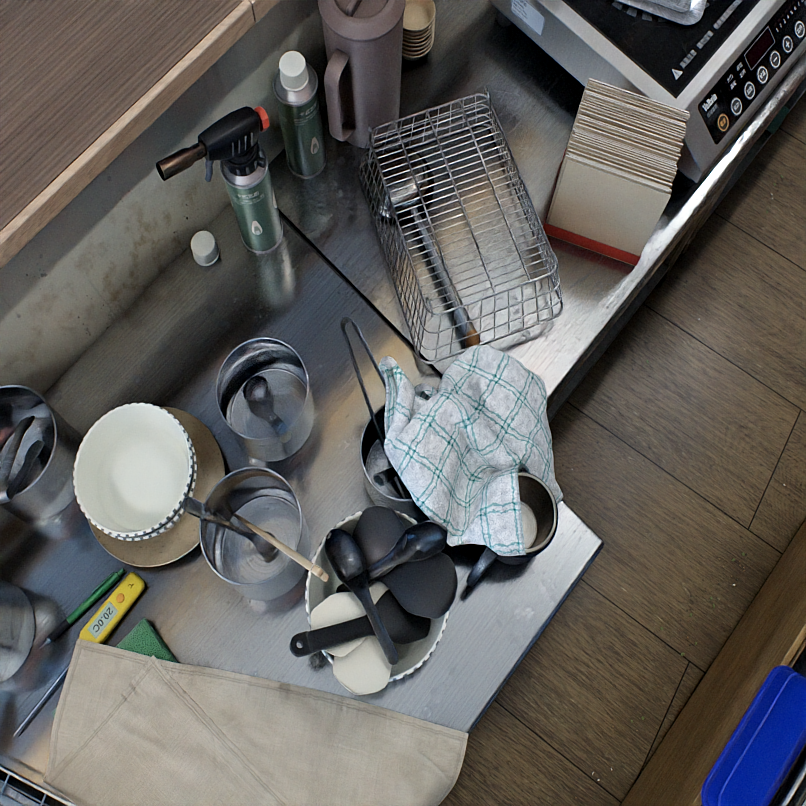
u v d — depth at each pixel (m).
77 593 1.119
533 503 1.121
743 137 1.356
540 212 1.312
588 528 1.153
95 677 1.066
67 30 1.001
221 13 1.010
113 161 1.045
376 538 1.064
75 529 1.144
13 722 1.069
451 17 1.422
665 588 1.925
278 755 1.059
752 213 2.221
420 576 1.041
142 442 1.124
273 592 1.075
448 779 1.063
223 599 1.118
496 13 1.408
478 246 1.169
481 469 1.143
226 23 1.006
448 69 1.390
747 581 1.932
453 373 1.162
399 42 1.182
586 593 1.919
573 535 1.149
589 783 1.799
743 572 1.938
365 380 1.214
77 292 1.143
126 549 1.119
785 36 1.293
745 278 2.164
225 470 1.171
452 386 1.142
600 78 1.281
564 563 1.138
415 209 1.279
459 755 1.066
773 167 2.264
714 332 2.118
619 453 2.020
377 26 1.121
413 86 1.380
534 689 1.855
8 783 1.047
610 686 1.859
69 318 1.163
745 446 2.029
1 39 0.996
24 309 1.075
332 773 1.054
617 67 1.243
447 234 1.299
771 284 2.160
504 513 1.041
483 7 1.429
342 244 1.291
